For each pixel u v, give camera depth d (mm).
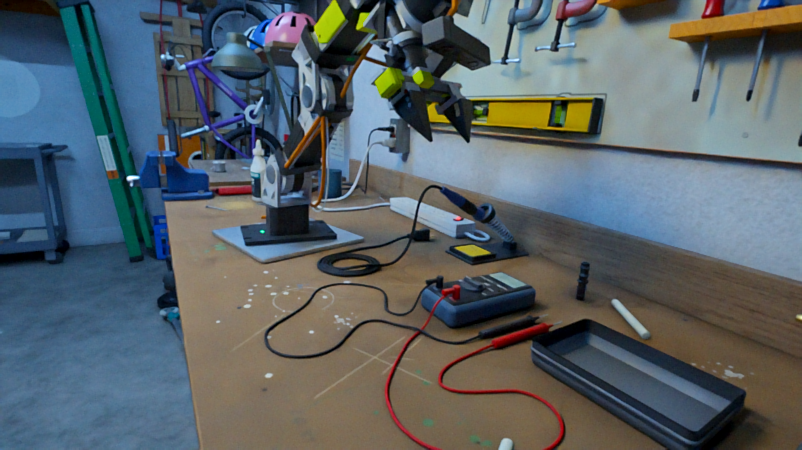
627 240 678
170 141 2181
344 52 675
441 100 575
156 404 1656
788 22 456
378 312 569
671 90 614
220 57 1195
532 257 833
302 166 780
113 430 1512
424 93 506
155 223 3388
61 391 1699
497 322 557
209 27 2164
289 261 743
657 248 637
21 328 2147
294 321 533
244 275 671
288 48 1527
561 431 361
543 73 811
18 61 2955
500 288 584
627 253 680
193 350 458
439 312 546
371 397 397
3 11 2855
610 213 737
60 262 3043
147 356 1967
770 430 378
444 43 472
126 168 2994
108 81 2843
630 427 374
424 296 575
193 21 3374
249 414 367
